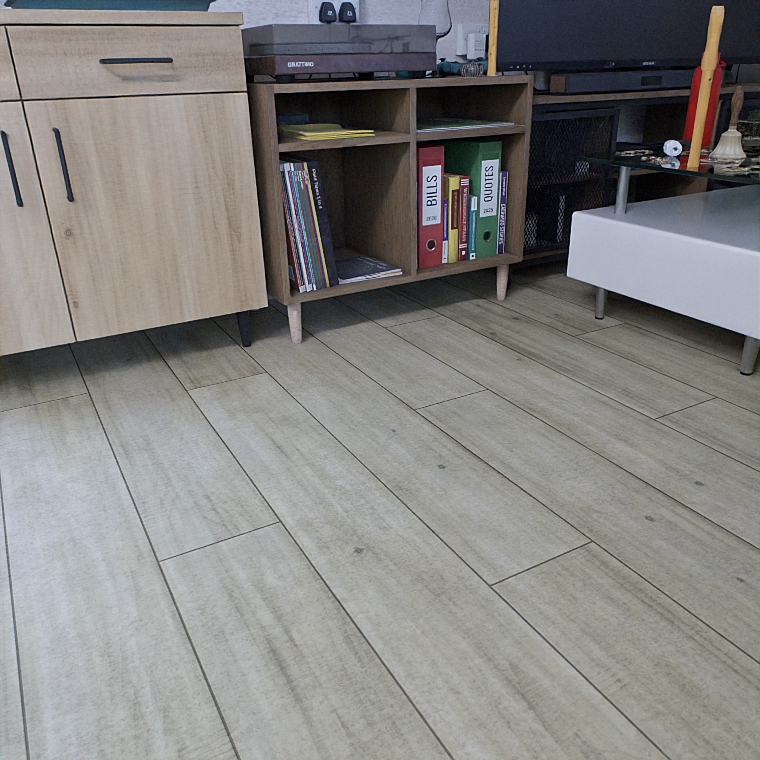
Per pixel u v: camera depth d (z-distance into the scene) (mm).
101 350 1782
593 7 2096
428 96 2119
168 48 1401
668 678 799
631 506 1108
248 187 1583
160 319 1593
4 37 1263
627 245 1706
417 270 1899
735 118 1637
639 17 2195
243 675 816
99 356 1745
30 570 998
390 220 1884
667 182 2607
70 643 868
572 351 1706
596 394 1483
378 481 1191
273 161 1560
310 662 832
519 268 2405
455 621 888
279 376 1607
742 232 1583
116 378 1617
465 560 997
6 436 1370
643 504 1112
